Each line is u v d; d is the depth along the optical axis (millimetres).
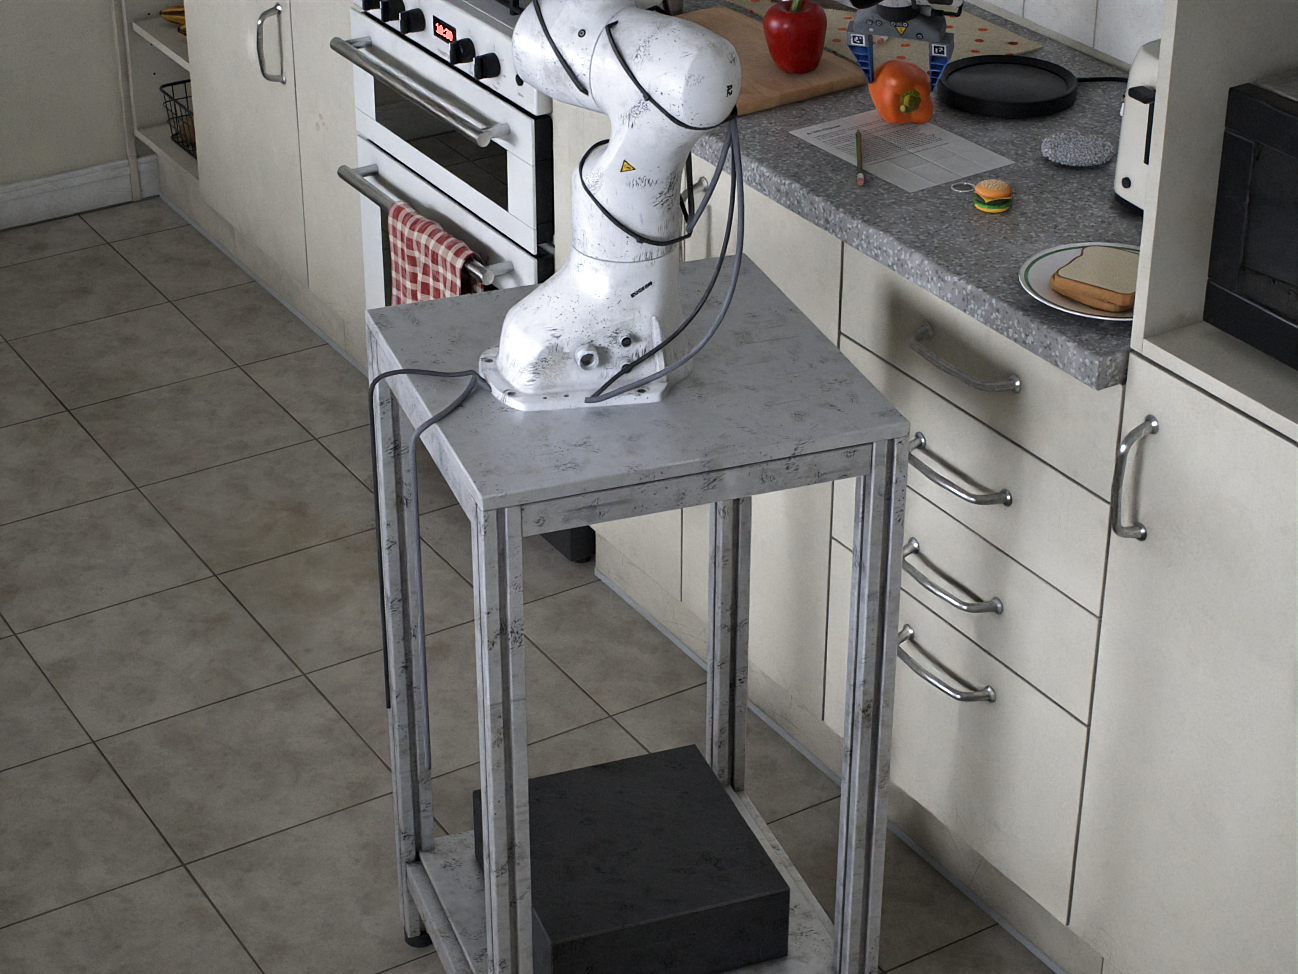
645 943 2827
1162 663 2675
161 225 5164
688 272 2852
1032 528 2816
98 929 3187
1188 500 2570
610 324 2549
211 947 3157
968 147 3090
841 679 3259
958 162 3047
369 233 4142
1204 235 2556
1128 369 2600
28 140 5104
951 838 3250
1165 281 2553
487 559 2432
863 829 2765
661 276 2557
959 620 2989
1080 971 3072
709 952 2867
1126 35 3329
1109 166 3040
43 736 3561
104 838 3354
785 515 3276
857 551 2619
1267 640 2519
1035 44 3419
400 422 2801
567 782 3044
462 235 3835
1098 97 3248
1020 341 2684
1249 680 2559
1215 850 2677
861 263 2975
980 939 3173
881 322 2971
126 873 3288
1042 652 2859
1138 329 2573
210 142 4766
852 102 3229
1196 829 2697
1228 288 2529
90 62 5106
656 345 2565
